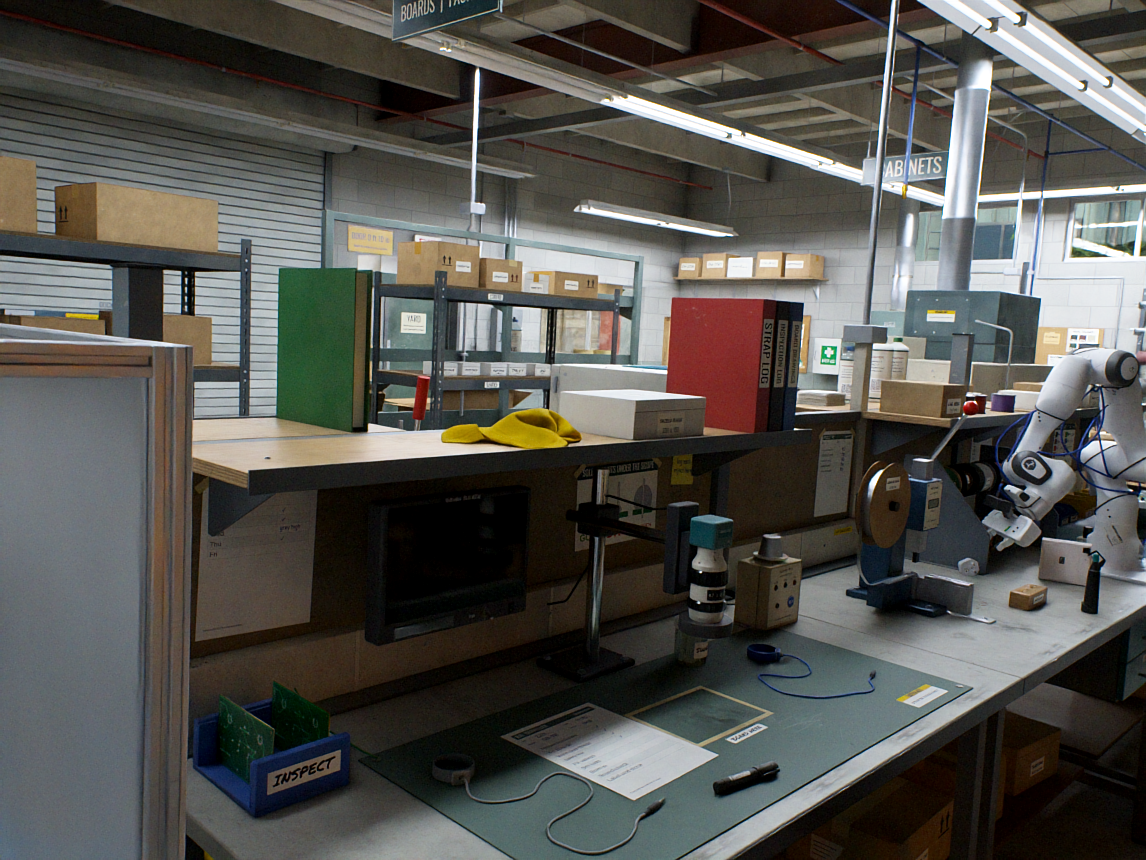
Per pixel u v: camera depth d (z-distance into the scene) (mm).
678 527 1656
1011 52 4473
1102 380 2862
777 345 2107
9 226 3131
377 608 1511
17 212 3142
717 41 6266
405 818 1283
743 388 2096
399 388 9579
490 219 9983
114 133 7215
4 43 6372
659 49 6604
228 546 1529
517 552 1711
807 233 11071
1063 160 9154
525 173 8496
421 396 2194
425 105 8460
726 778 1402
